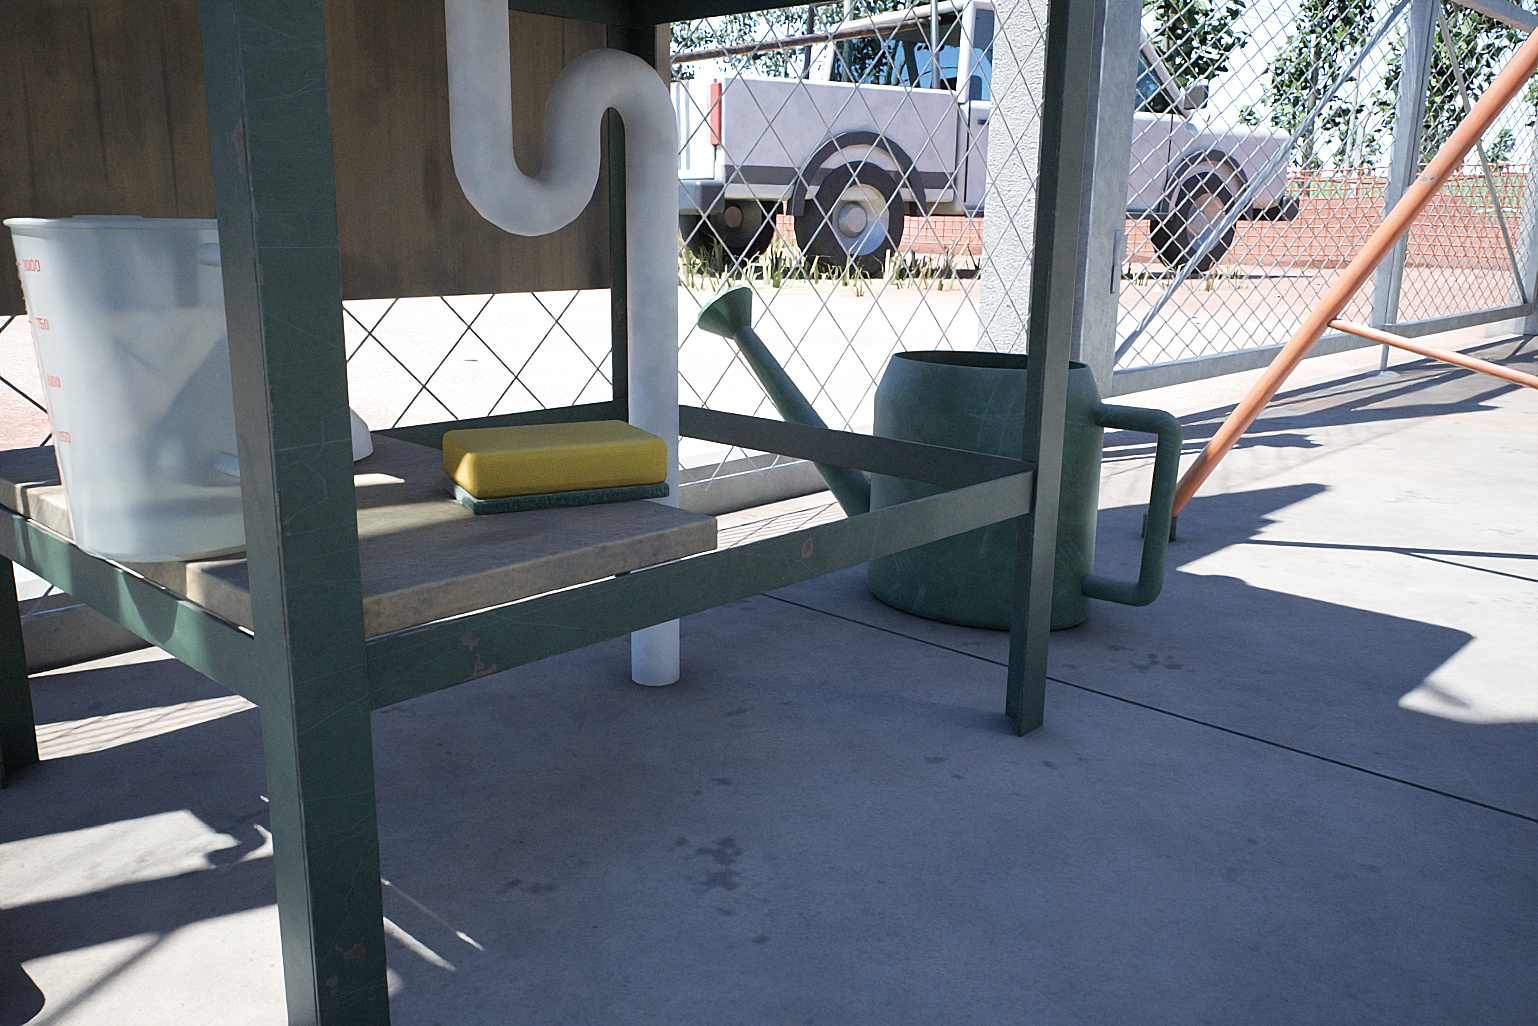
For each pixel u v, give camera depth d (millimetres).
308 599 487
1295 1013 606
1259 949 659
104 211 857
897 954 650
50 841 754
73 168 838
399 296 1030
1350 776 865
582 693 995
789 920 680
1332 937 671
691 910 689
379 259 1011
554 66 1100
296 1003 539
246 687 527
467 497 662
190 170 893
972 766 873
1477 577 1352
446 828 776
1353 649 1121
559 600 583
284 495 472
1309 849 764
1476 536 1528
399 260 1024
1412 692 1021
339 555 493
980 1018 599
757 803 814
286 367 464
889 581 1214
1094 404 1122
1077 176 845
